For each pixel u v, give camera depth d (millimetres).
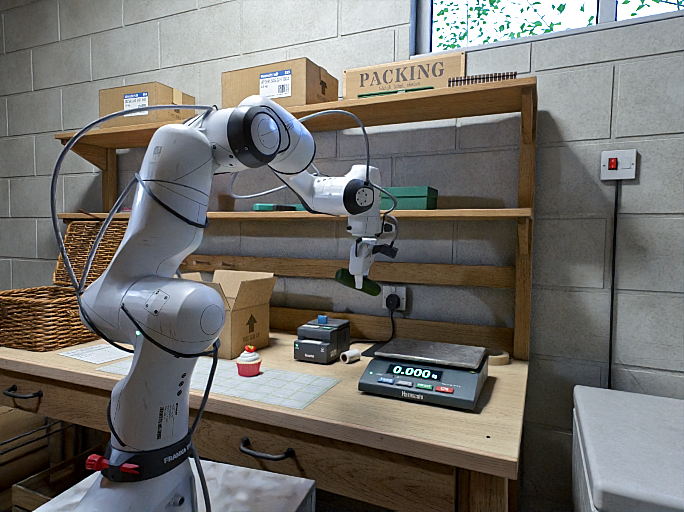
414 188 1371
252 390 1099
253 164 764
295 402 1024
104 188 2150
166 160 681
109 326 665
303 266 1746
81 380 1237
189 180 690
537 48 1423
